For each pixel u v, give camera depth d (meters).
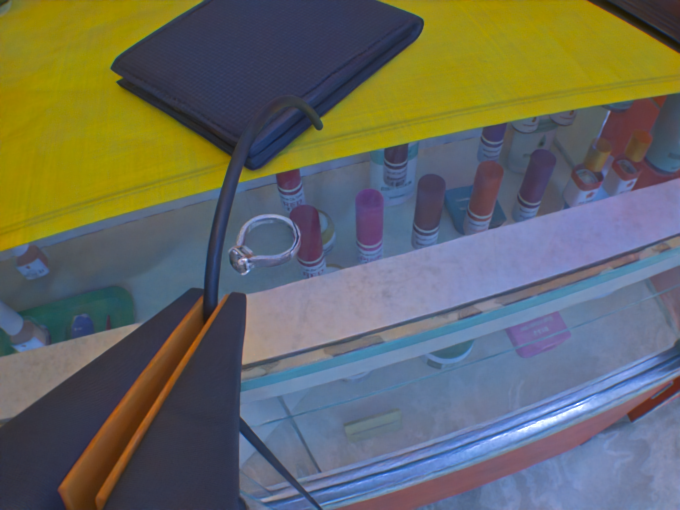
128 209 0.176
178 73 0.196
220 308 0.108
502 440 0.514
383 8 0.216
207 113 0.181
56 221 0.175
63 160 0.192
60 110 0.211
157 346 0.087
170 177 0.183
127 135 0.198
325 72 0.190
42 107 0.214
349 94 0.205
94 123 0.204
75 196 0.181
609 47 0.224
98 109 0.209
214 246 0.108
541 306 0.172
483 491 0.969
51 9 0.273
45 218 0.176
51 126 0.205
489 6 0.243
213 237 0.108
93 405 0.066
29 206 0.180
